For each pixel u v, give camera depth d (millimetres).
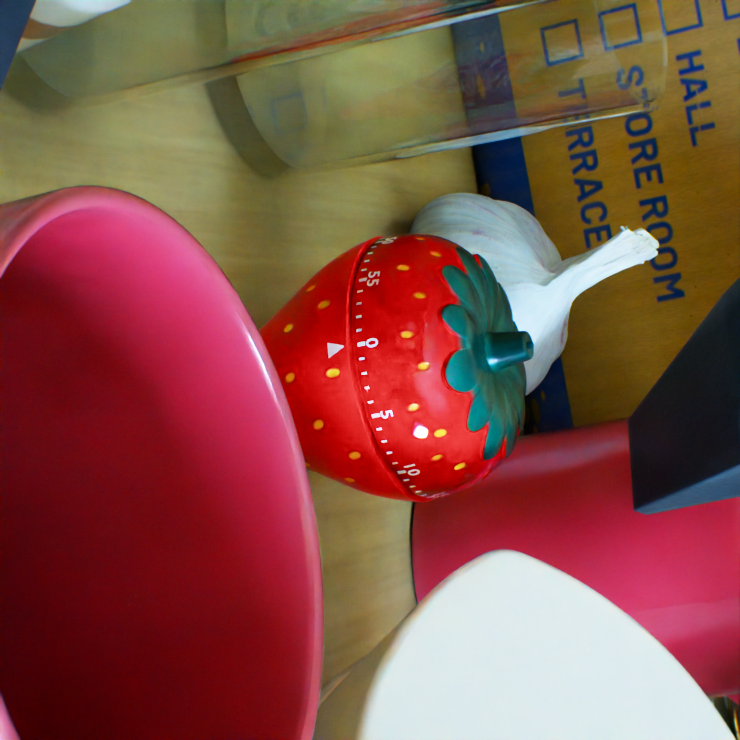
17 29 119
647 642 412
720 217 608
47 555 267
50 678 263
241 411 252
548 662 399
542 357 554
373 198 555
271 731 242
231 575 255
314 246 510
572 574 511
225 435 254
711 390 173
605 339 624
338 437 421
